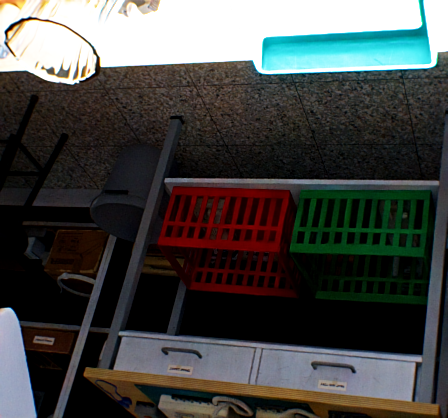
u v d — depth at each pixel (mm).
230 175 2776
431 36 702
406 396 1866
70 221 3128
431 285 1986
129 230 2815
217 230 2482
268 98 2355
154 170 2662
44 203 3067
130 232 2813
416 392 1894
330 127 2416
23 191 3173
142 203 2580
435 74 2118
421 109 2255
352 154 2515
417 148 2418
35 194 2635
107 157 2842
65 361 2767
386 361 1922
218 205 2410
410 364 1901
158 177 2424
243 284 2532
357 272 2665
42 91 2565
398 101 2245
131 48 858
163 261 2855
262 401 1972
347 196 2232
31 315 3115
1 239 2479
